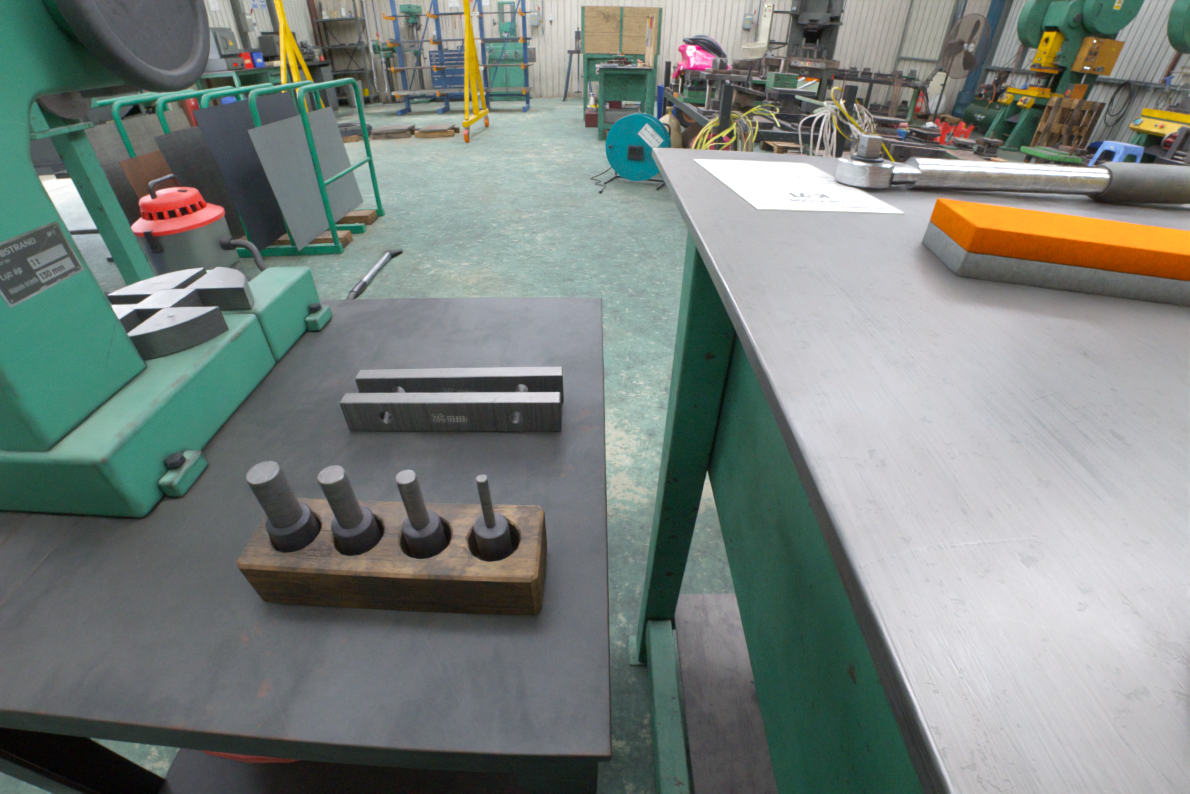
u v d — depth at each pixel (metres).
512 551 0.242
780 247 0.245
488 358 0.418
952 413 0.139
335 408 0.362
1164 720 0.071
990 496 0.113
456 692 0.206
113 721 0.186
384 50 8.673
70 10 0.208
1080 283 0.214
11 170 0.219
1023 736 0.071
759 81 3.176
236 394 0.355
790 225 0.275
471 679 0.211
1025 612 0.089
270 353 0.397
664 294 2.178
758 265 0.225
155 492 0.279
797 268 0.224
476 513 0.247
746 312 0.187
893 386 0.150
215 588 0.240
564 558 0.264
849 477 0.119
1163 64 5.766
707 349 0.496
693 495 0.626
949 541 0.103
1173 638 0.083
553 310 0.488
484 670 0.214
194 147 2.328
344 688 0.205
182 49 0.274
